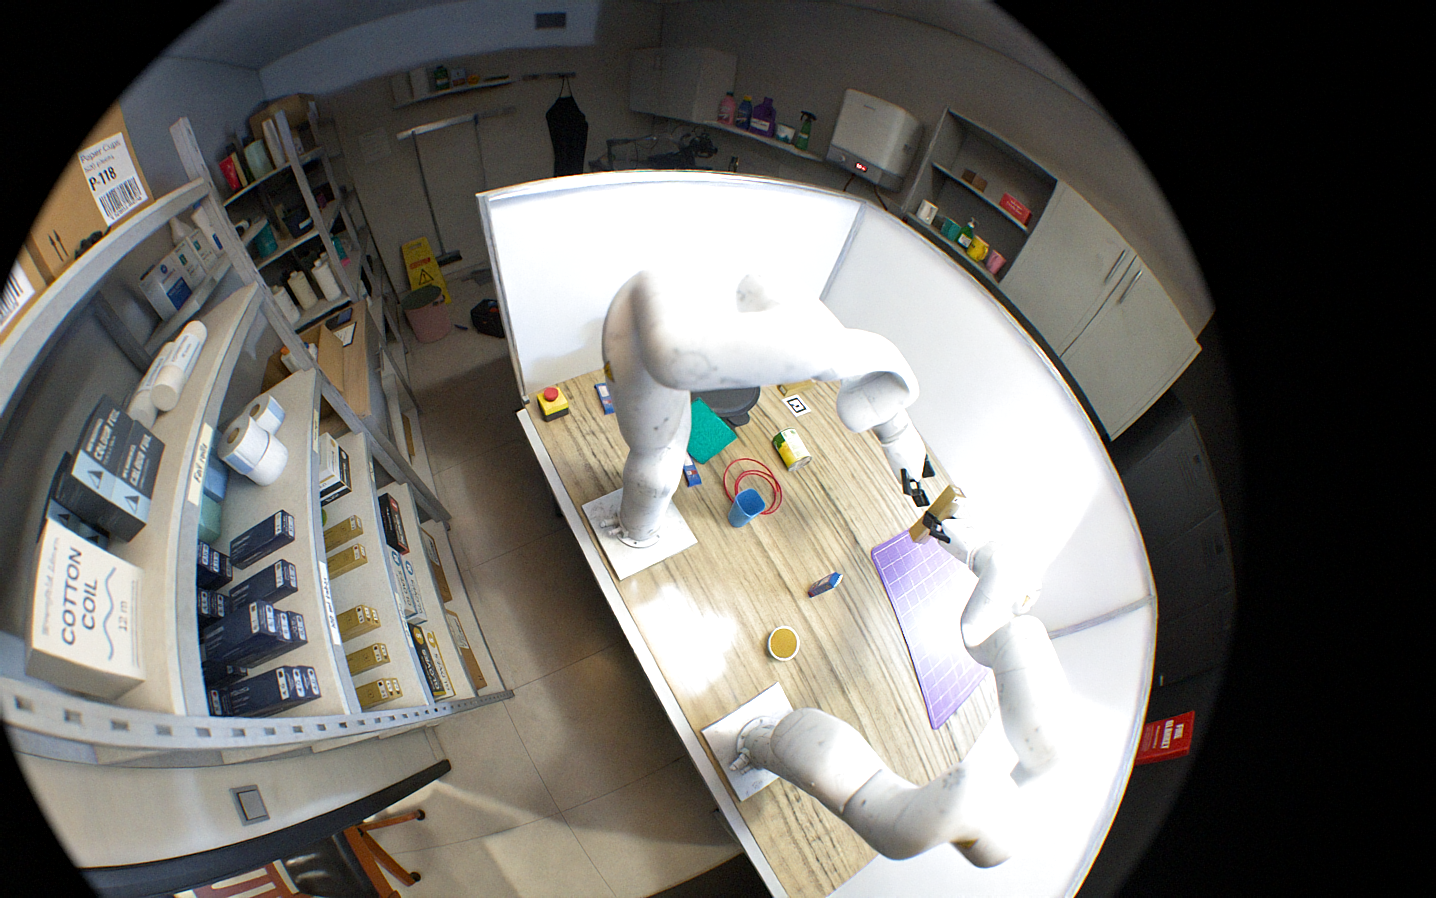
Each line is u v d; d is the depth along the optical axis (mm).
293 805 435
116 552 178
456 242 2439
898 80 440
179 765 204
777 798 602
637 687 1455
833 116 908
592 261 747
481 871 1036
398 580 970
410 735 1143
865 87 613
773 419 1038
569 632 1552
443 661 1022
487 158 1873
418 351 2315
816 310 269
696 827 1170
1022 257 495
